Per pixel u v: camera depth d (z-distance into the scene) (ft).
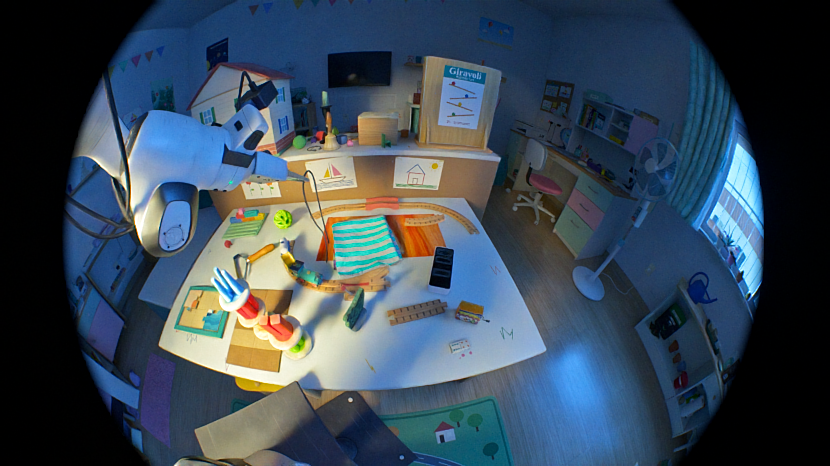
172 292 1.569
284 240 1.878
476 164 2.851
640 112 2.816
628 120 3.345
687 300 1.511
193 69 3.303
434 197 3.153
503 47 5.629
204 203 5.413
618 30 1.888
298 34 4.364
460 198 3.139
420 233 2.411
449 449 1.833
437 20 4.853
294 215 2.519
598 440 1.353
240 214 2.218
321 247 2.109
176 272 1.832
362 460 1.610
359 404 2.275
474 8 4.433
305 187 2.686
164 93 2.446
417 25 4.969
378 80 6.078
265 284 1.656
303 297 1.623
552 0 2.891
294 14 3.686
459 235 2.440
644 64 1.797
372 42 5.270
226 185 0.650
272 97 0.776
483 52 5.833
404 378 1.213
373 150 2.518
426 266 2.032
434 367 1.287
